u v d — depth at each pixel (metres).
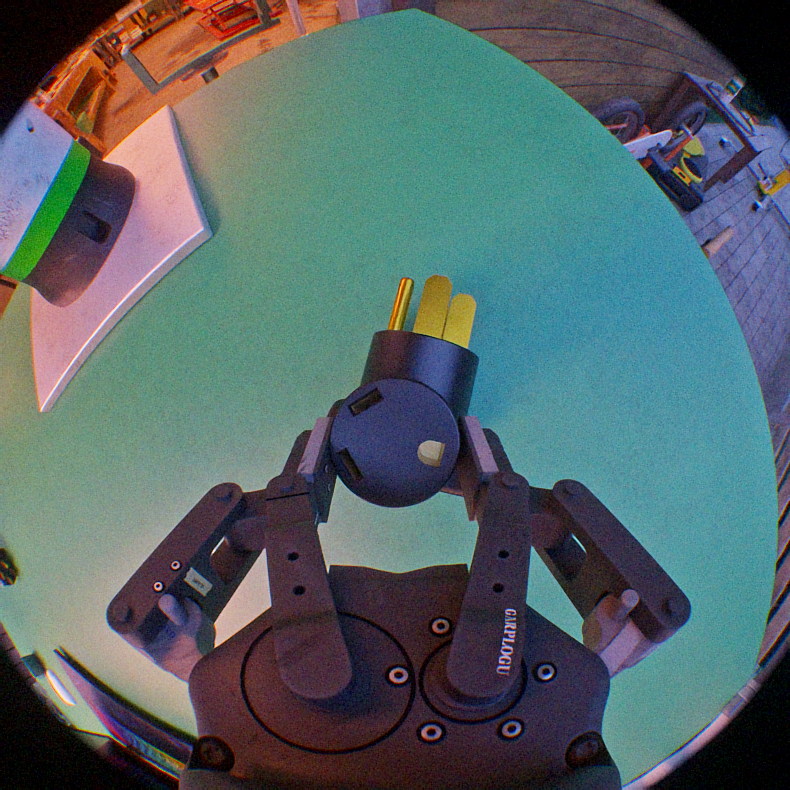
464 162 0.201
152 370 0.203
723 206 1.034
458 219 0.198
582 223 0.194
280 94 0.218
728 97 0.384
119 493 0.199
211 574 0.071
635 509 0.178
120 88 1.456
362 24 0.226
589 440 0.184
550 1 0.292
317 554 0.065
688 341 0.183
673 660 0.159
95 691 0.167
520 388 0.189
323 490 0.106
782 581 0.265
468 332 0.164
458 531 0.185
